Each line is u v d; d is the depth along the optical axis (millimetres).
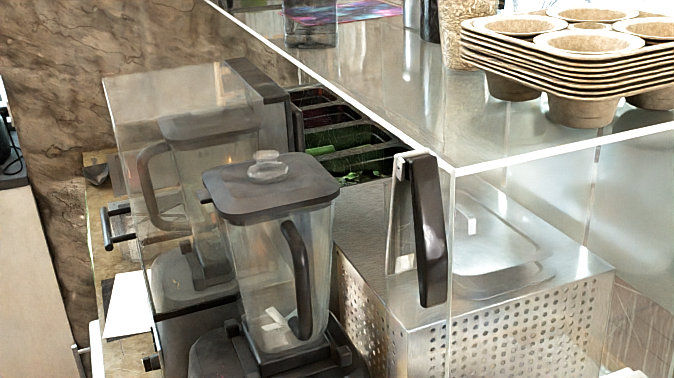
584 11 821
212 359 833
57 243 2165
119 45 1992
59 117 2008
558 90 640
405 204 604
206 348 853
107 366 1126
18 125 1985
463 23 764
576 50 697
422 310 838
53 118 2005
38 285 2193
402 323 816
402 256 641
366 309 930
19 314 2209
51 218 2139
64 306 2268
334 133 1491
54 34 1906
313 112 1631
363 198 1142
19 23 1857
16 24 1857
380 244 995
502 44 693
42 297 2215
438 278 584
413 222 587
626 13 779
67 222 2143
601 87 606
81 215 2151
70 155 2056
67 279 2221
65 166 2065
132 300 1301
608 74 605
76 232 2161
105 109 2044
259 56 2141
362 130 1516
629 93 624
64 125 2023
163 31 2003
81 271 2220
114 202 1718
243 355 831
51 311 2247
